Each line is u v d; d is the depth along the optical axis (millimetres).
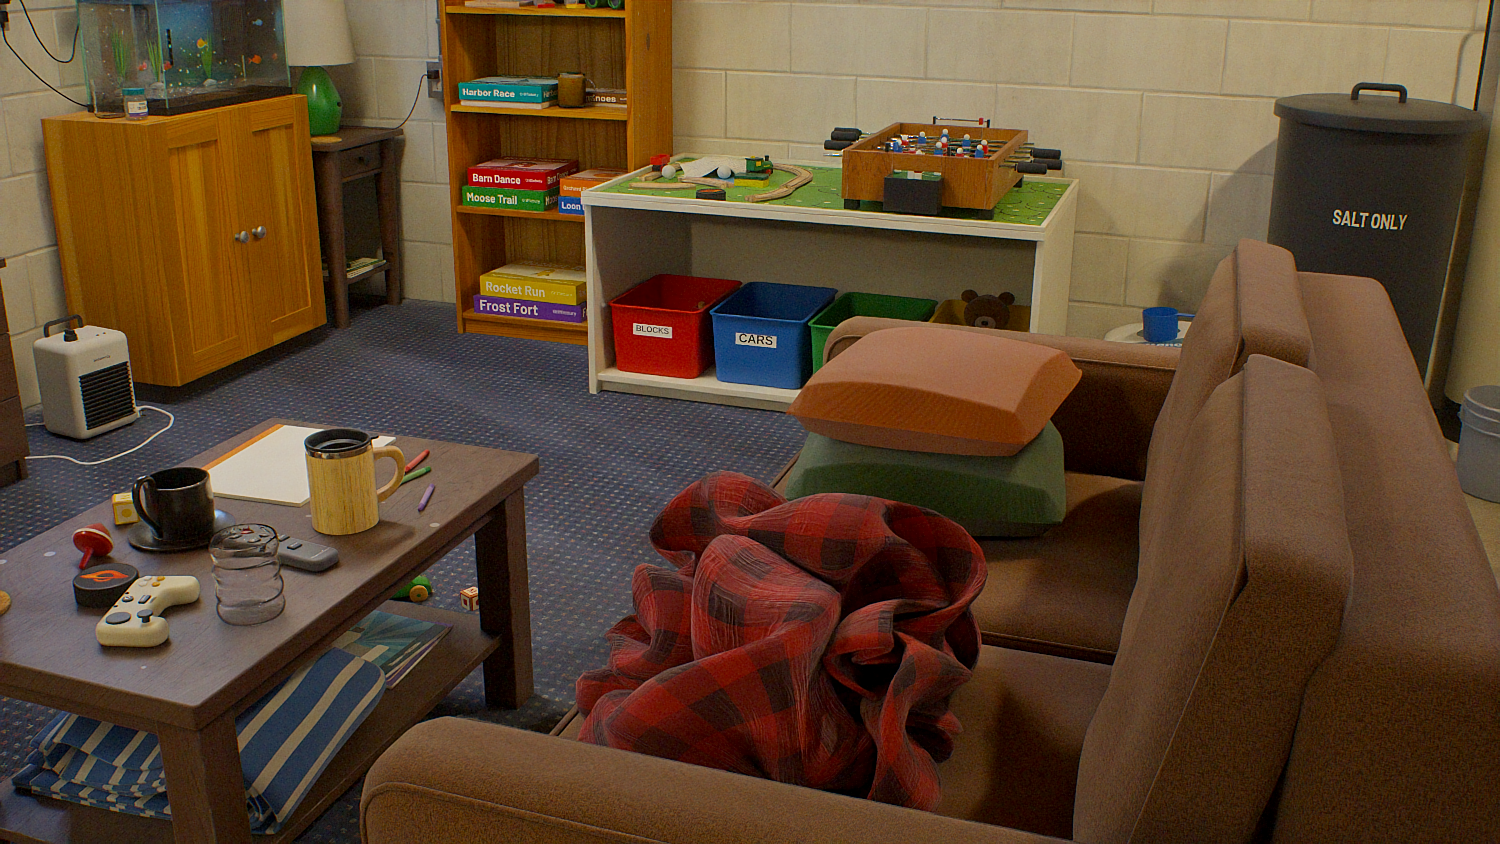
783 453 3349
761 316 3963
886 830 977
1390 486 1171
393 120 4491
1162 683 1007
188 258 3575
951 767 1362
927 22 3850
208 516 1850
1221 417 1271
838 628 1283
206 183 3604
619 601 2606
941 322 3700
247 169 3740
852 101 3986
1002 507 1789
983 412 1747
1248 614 923
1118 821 1033
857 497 1371
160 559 1789
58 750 1754
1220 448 1194
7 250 3465
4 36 3289
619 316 3703
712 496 1408
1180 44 3653
